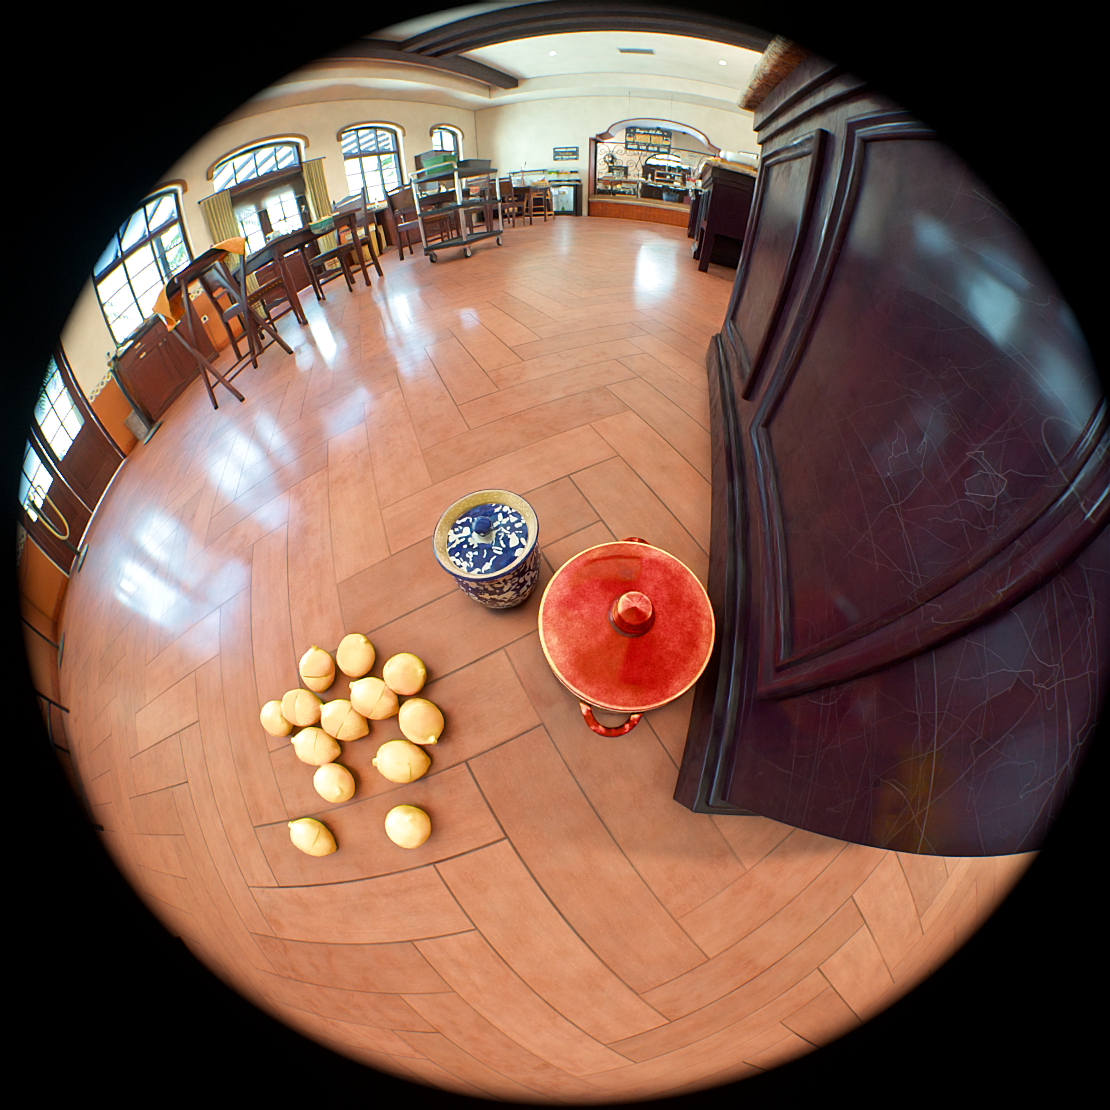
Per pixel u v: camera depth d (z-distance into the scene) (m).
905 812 0.071
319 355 1.095
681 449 0.685
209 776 0.279
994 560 0.065
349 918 0.211
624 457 0.667
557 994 0.172
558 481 0.631
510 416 0.741
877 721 0.125
